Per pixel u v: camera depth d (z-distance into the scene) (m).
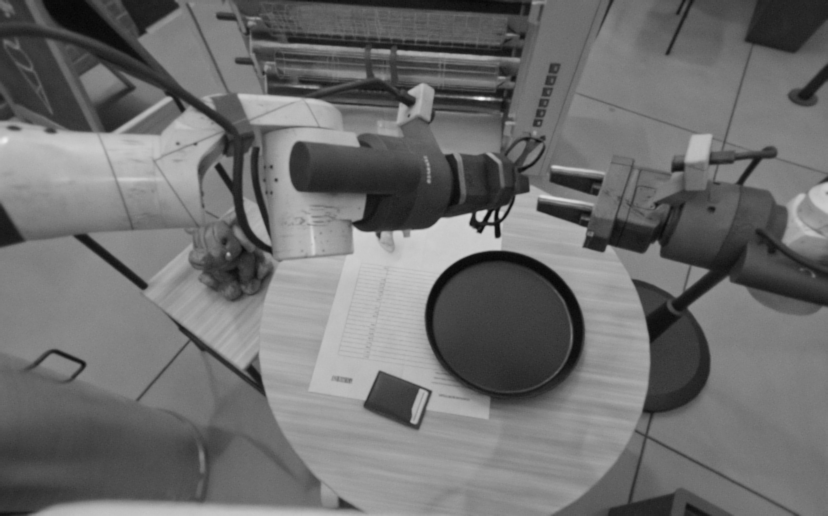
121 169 0.266
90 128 1.644
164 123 0.959
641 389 0.706
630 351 0.739
